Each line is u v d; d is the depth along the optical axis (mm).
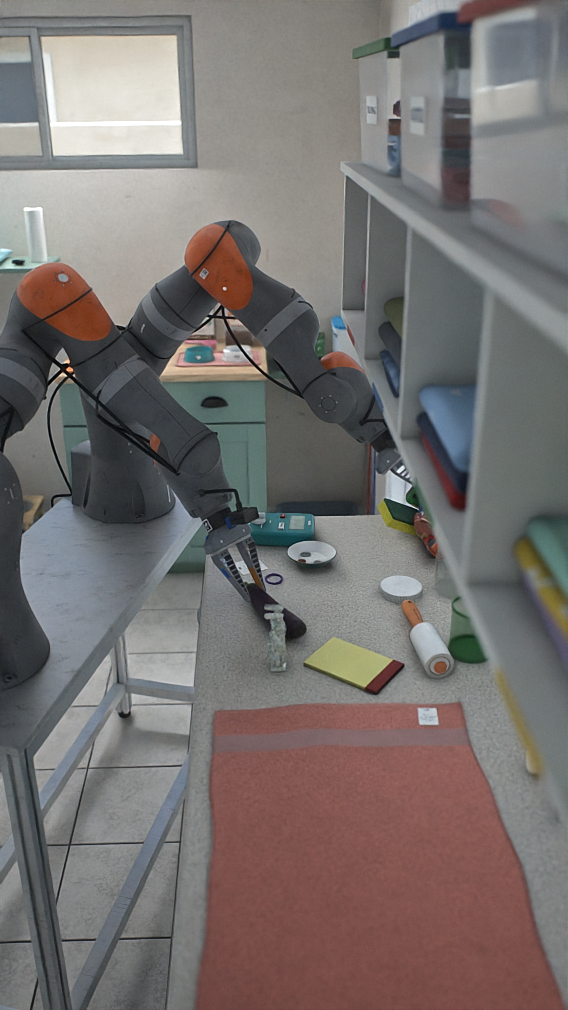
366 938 1073
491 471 796
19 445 3991
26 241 3621
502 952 1053
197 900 1130
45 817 2494
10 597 1595
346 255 1876
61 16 3313
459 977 1024
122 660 2788
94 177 3526
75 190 3544
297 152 3507
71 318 1650
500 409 771
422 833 1224
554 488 804
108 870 2321
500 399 767
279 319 1889
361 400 1908
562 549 740
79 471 2284
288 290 1908
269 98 3423
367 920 1096
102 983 2025
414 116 1159
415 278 1115
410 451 1160
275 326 1894
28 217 3437
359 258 1879
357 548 2002
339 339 3612
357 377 1905
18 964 2072
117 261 3664
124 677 2816
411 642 1657
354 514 4015
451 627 1604
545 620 761
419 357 1158
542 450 788
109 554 2070
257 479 3504
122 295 3723
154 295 1995
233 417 3393
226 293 1873
